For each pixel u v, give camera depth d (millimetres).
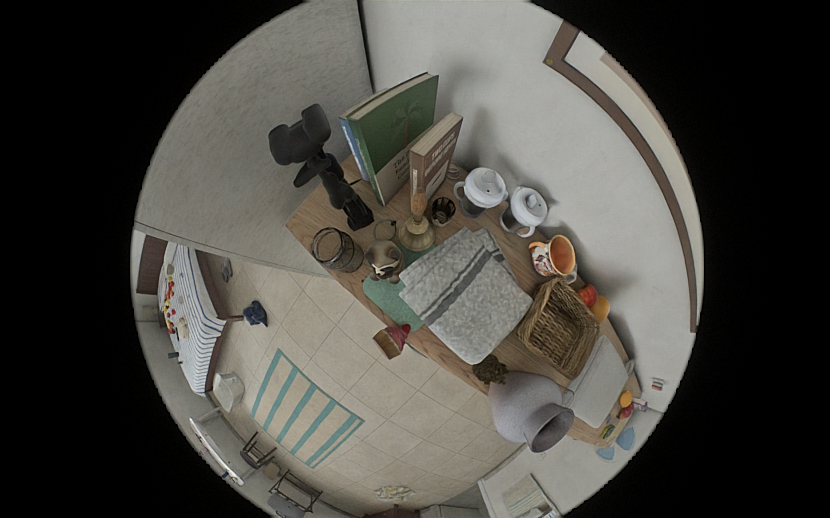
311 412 1202
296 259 588
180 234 134
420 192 236
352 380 1286
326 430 1175
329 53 155
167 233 101
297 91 188
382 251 286
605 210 212
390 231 395
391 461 1139
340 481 1025
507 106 209
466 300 344
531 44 77
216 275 1366
